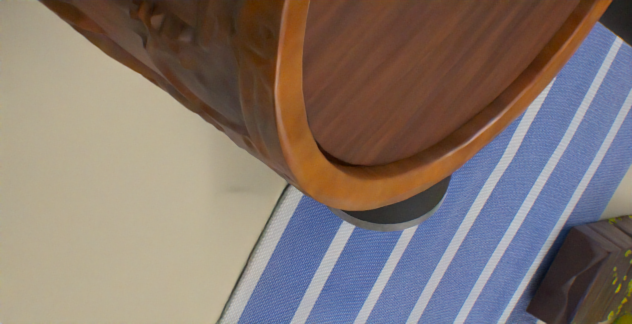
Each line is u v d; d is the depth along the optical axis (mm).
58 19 414
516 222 736
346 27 211
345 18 209
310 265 598
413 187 247
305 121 211
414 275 678
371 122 230
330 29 208
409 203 520
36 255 462
